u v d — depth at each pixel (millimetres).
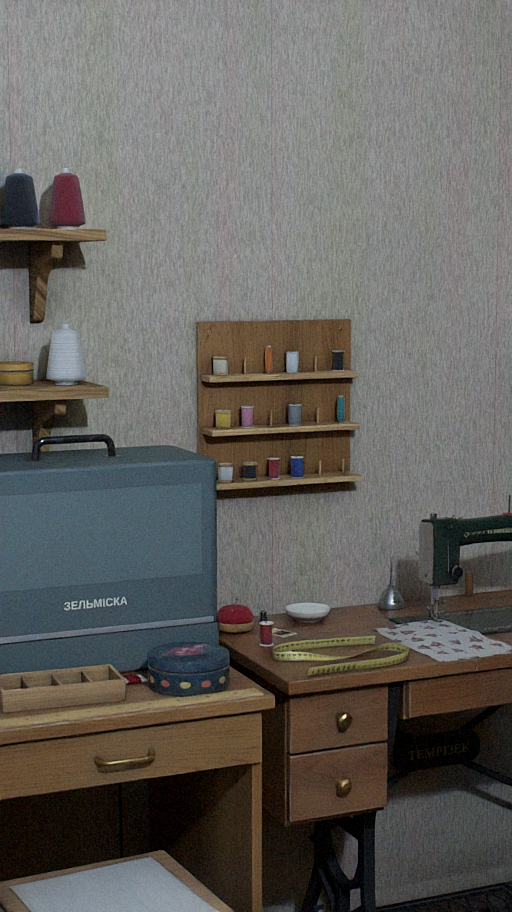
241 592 3034
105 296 2846
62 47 2757
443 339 3152
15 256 2768
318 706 2546
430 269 3120
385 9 3008
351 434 3091
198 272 2915
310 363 3026
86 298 2832
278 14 2918
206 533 2576
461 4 3075
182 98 2861
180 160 2874
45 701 2342
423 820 3274
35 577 2462
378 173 3045
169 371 2916
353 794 2594
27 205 2654
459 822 3313
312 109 2971
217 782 2599
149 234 2866
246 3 2890
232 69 2894
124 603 2531
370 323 3078
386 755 2612
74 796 2941
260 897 2483
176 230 2887
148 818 3010
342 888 2842
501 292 3195
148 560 2538
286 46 2933
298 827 3151
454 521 2826
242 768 2487
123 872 2493
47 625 2481
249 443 2993
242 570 3029
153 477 2525
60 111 2770
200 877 2705
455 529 2824
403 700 2620
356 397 3086
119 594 2525
